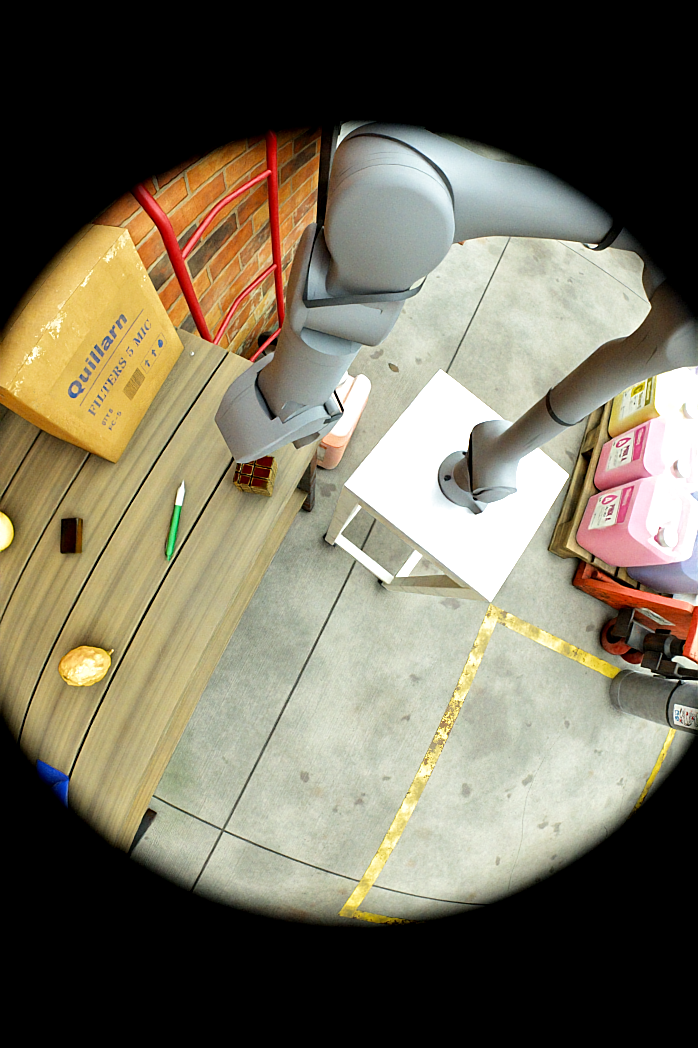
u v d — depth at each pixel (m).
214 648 1.065
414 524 0.612
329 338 0.260
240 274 1.142
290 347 0.266
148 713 0.536
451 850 1.328
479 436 0.526
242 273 1.149
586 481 1.539
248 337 1.442
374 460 0.622
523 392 1.726
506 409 1.695
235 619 1.087
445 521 0.620
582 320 1.872
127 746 0.522
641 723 1.523
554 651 1.526
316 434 0.414
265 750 1.317
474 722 1.433
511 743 1.436
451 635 1.481
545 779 1.426
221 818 1.249
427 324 1.721
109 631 0.549
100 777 0.506
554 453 1.690
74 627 0.542
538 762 1.435
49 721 0.509
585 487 1.532
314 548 1.470
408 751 1.382
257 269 1.222
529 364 1.761
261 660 1.373
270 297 1.433
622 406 1.533
